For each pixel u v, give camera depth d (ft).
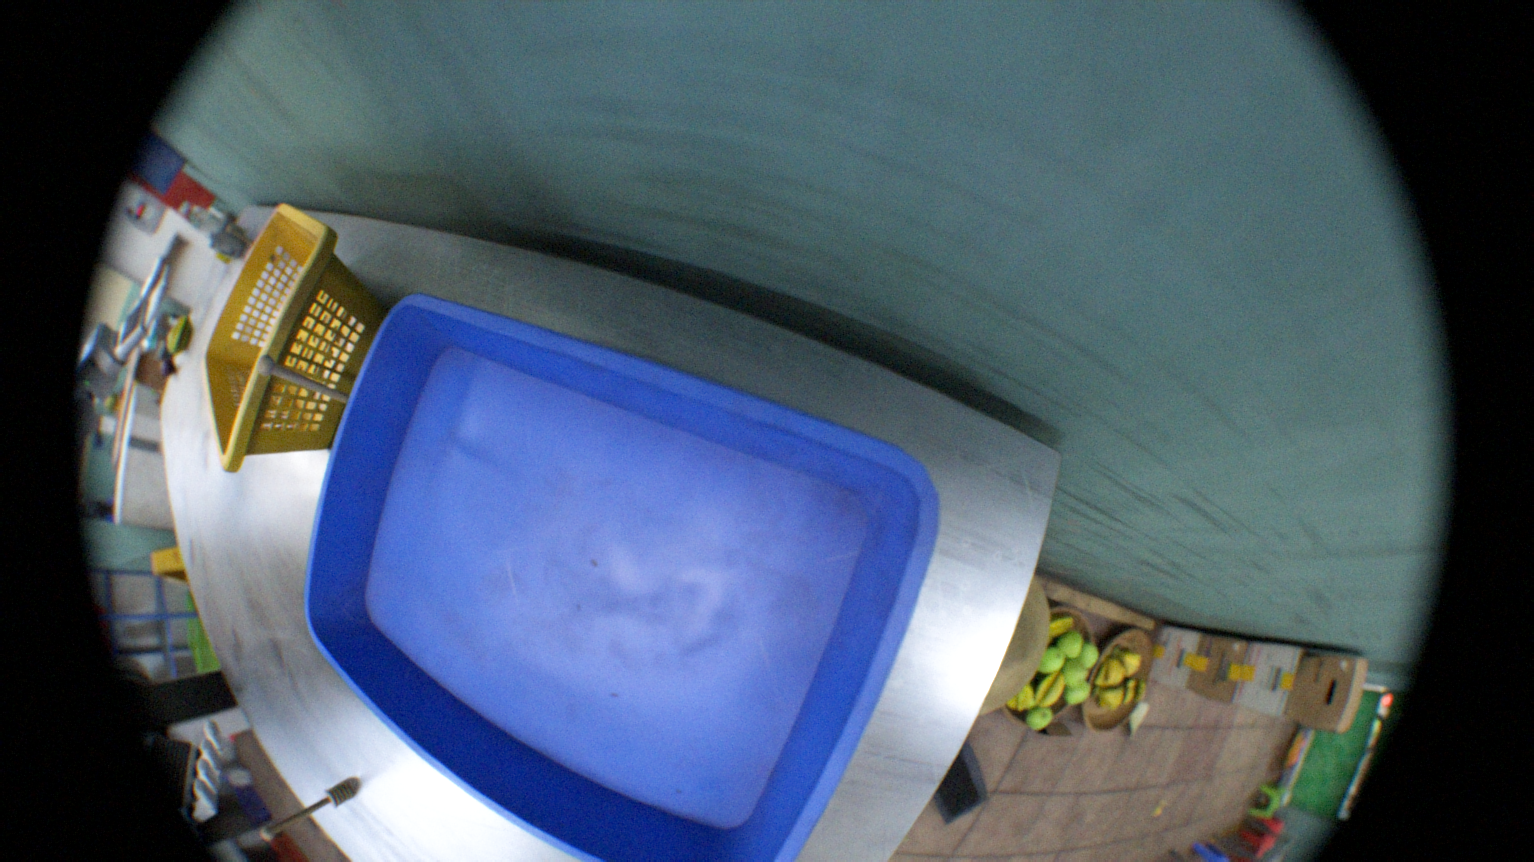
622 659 0.565
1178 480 0.592
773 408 0.493
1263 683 1.203
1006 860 2.305
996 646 0.575
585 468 0.631
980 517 0.624
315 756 0.432
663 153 0.456
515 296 0.716
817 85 0.292
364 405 0.526
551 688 0.548
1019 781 2.583
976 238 0.399
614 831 0.415
